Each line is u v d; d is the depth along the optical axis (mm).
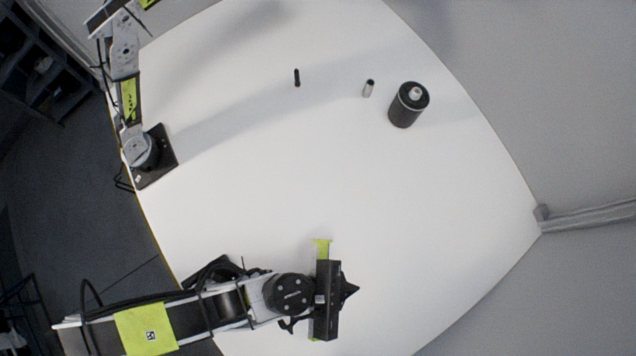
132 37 345
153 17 697
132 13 308
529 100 535
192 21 792
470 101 735
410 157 696
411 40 776
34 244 1476
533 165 627
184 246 645
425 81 744
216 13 797
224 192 674
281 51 759
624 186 335
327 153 696
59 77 1591
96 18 292
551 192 596
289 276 373
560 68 399
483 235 655
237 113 718
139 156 606
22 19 868
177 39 776
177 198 670
